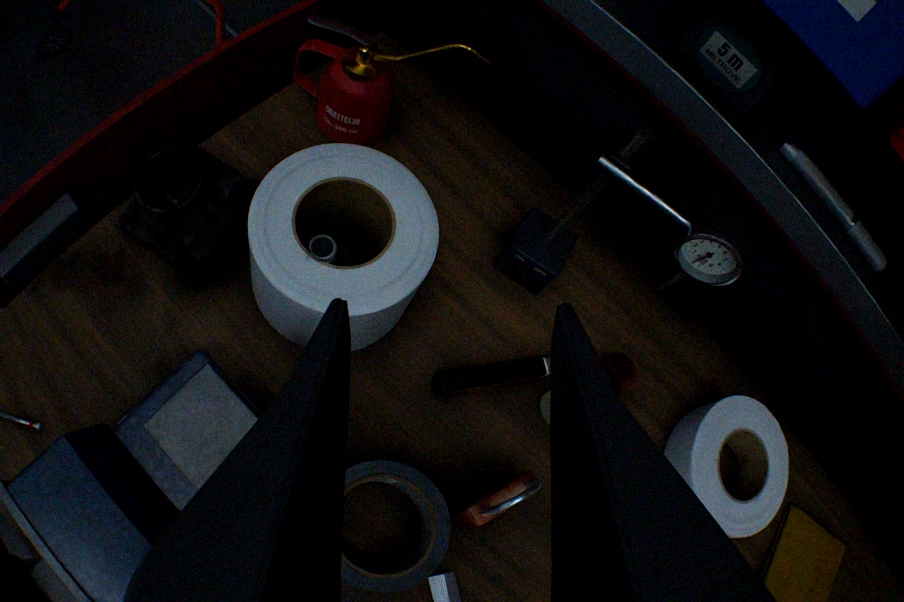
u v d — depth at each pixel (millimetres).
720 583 66
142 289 489
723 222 573
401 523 482
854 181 395
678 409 603
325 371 101
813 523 589
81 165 517
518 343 578
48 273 462
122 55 779
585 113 609
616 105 573
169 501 326
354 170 474
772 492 537
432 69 677
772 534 579
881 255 361
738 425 555
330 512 106
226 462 83
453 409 534
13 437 397
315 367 101
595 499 87
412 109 649
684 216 435
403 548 473
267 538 73
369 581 415
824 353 570
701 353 640
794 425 633
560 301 609
